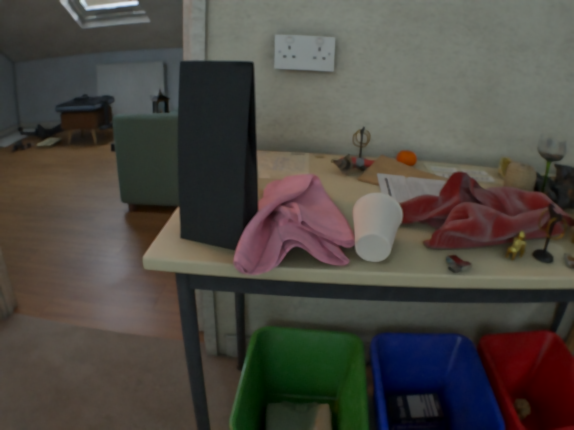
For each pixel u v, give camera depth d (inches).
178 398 49.09
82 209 99.76
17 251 79.15
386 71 40.31
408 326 53.08
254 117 23.18
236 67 21.70
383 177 36.72
